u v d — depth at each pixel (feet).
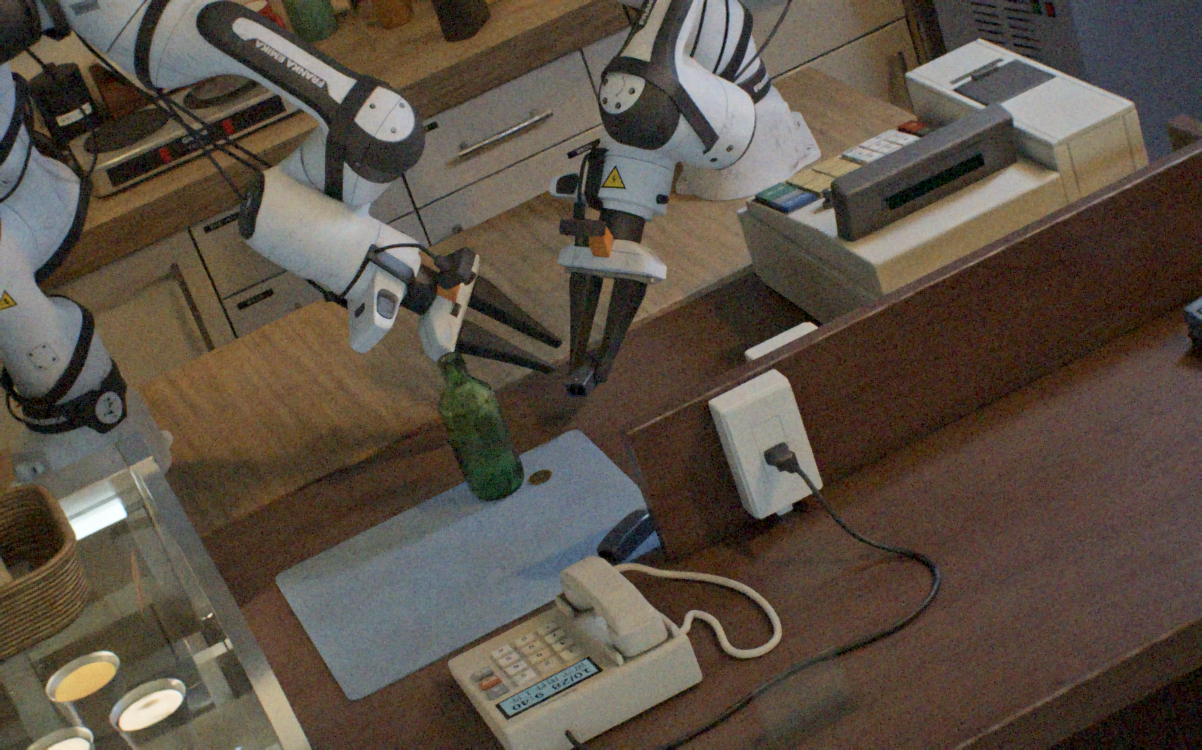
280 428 9.353
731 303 8.942
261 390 9.707
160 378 10.128
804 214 8.367
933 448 7.628
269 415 9.484
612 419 8.464
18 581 6.978
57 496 7.807
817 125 10.219
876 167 7.938
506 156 12.992
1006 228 7.963
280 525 8.570
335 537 8.367
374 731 7.257
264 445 9.269
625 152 8.395
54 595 7.054
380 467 8.708
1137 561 6.774
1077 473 7.248
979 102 8.405
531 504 8.116
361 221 8.129
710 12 9.490
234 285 12.687
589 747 6.841
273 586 8.210
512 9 13.089
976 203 7.966
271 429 9.370
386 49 13.185
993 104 8.050
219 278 12.645
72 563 7.088
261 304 12.778
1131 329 7.857
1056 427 7.505
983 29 12.529
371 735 7.243
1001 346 7.694
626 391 8.610
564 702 6.790
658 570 7.442
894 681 6.654
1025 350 7.733
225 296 12.690
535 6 13.009
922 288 7.515
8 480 9.736
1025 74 8.466
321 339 9.949
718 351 8.649
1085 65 11.557
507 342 8.319
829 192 8.296
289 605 8.065
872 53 13.577
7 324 8.828
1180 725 7.761
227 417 9.591
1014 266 7.608
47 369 8.988
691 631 7.178
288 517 8.603
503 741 6.874
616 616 6.860
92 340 9.089
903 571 7.096
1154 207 7.724
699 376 8.533
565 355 9.121
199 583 7.074
